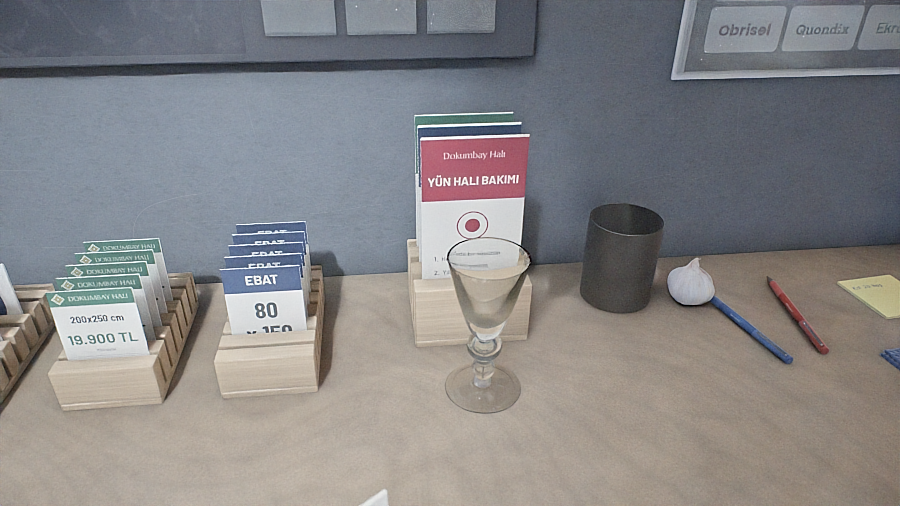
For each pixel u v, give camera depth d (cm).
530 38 65.4
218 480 51.4
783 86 73.2
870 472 52.7
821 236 84.6
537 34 66.8
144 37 60.8
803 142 77.2
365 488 50.9
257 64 64.9
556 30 66.9
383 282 77.0
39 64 60.9
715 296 73.5
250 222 73.6
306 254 65.3
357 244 76.7
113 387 57.2
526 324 66.4
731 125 74.8
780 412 58.6
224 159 69.5
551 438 55.6
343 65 66.0
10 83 63.0
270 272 58.4
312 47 63.2
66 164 67.6
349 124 69.2
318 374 61.7
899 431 56.7
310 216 74.1
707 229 81.8
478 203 61.1
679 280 71.7
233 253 61.9
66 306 55.1
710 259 82.4
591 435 56.0
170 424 56.6
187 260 75.0
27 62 60.7
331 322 69.9
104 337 57.0
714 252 83.8
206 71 64.6
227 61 62.9
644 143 74.6
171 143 67.9
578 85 70.1
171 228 72.7
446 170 58.9
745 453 54.4
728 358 65.2
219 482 51.2
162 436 55.4
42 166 67.4
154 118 66.4
